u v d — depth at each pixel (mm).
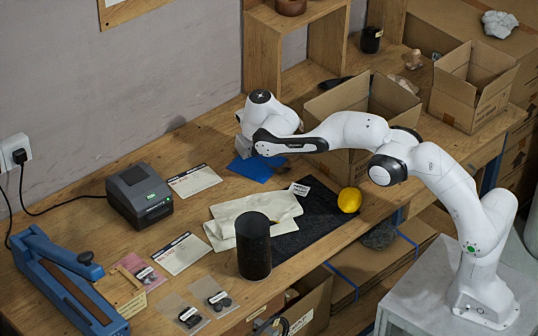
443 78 3139
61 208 2870
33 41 2574
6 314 2544
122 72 2883
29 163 2799
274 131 2767
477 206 2544
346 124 2652
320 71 3468
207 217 2854
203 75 3167
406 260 3582
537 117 3763
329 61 3441
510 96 3453
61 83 2727
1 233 2781
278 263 2707
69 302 2468
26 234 2618
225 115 3249
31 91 2661
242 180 2989
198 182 2973
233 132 3177
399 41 3603
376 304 3445
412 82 3427
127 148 3080
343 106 3092
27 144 2702
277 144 2747
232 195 2933
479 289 2714
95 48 2752
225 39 3153
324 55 3447
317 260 2726
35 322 2525
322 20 3363
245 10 3115
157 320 2540
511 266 3894
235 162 3051
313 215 2865
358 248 3564
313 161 3037
